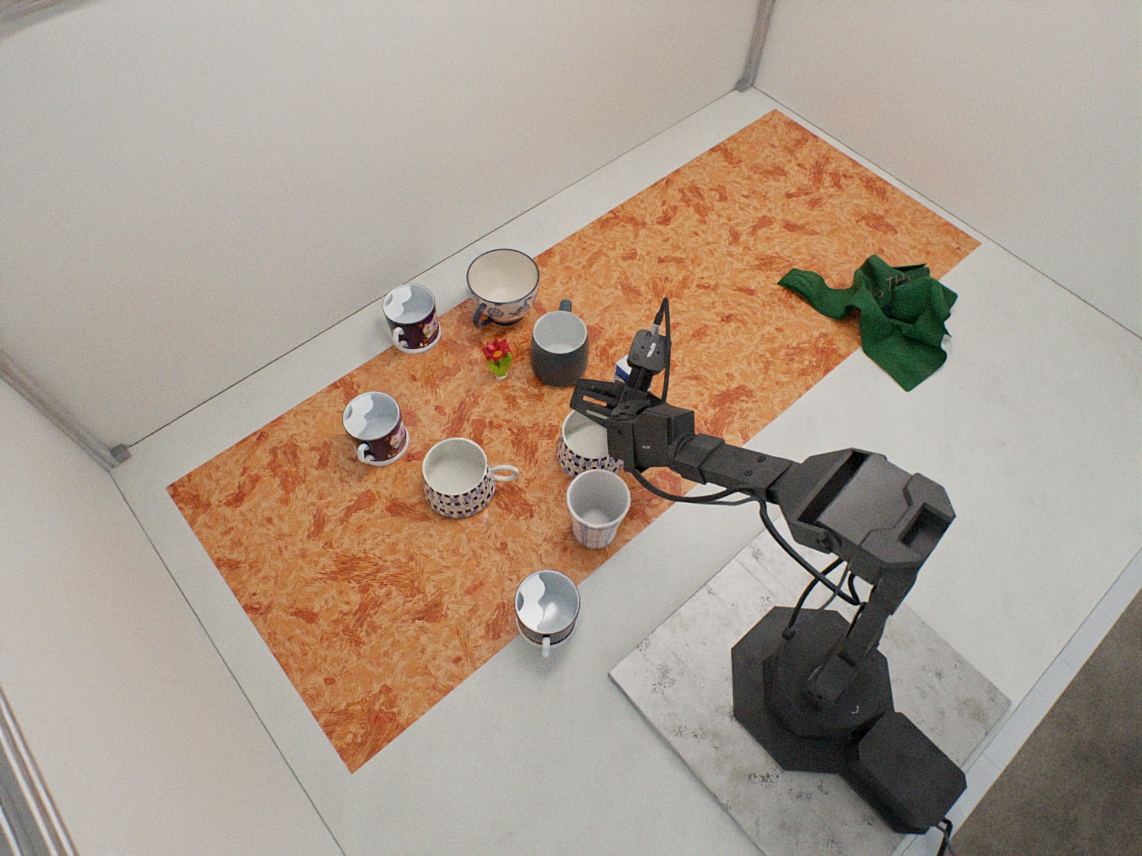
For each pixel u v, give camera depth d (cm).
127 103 79.8
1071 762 169.4
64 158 79.3
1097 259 125.7
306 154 99.5
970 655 99.1
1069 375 123.1
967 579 104.6
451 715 94.3
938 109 132.4
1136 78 106.6
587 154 141.5
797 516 62.9
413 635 99.3
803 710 85.8
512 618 100.7
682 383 120.9
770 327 127.2
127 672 61.5
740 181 145.8
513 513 108.7
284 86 90.8
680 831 87.9
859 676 87.9
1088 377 123.0
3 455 69.8
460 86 109.4
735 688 94.0
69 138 78.2
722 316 128.3
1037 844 160.7
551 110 126.3
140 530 104.4
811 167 148.3
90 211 85.0
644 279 132.3
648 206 141.8
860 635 72.9
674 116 152.5
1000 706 94.1
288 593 102.0
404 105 104.9
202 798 57.8
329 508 108.6
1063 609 102.5
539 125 126.8
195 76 82.8
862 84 141.2
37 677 46.1
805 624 98.3
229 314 109.1
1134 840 161.3
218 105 86.8
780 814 87.5
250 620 100.0
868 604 68.1
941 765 85.5
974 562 105.9
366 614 100.7
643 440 80.7
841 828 86.8
